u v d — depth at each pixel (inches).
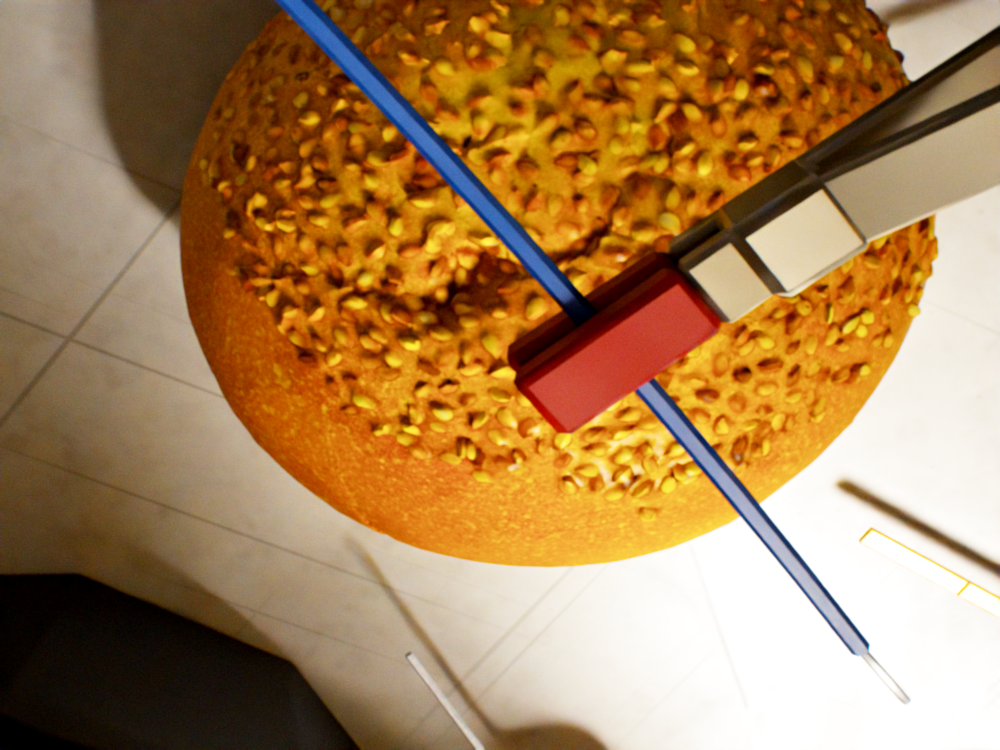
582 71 5.76
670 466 6.07
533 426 5.91
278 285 6.12
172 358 7.78
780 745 9.05
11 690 7.28
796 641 8.77
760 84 5.78
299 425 6.34
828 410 6.22
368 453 6.22
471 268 5.90
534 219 5.78
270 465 8.06
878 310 6.13
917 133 4.29
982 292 8.01
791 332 5.91
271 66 6.24
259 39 6.54
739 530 8.45
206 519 8.16
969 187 4.34
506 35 5.82
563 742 8.91
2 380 7.75
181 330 7.73
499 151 5.79
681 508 6.24
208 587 8.32
